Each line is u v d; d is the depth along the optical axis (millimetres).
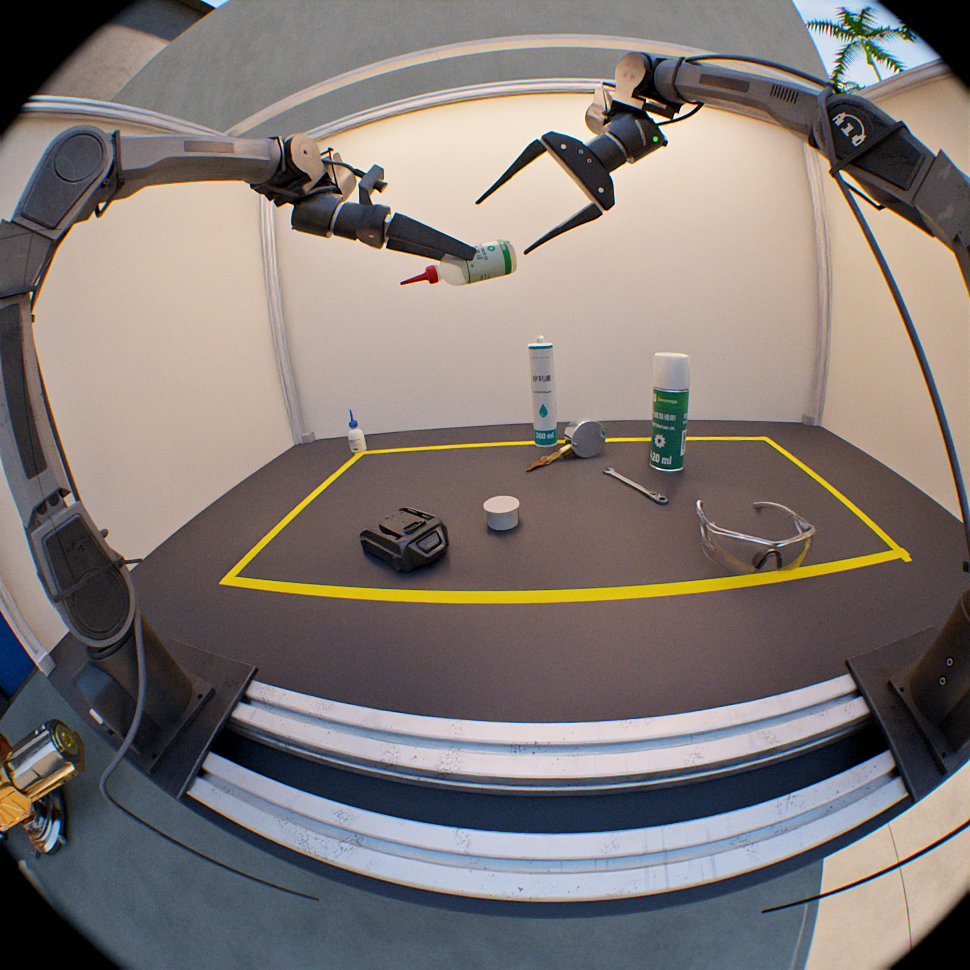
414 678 297
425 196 717
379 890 131
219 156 176
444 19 486
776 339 772
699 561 402
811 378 797
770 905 356
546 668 299
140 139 95
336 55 544
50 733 375
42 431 102
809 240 630
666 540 449
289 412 963
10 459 80
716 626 311
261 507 636
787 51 343
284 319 873
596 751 195
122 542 433
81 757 461
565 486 611
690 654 288
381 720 218
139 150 100
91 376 351
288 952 311
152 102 479
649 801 179
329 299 845
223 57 451
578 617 351
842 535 393
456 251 394
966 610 101
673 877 107
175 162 140
